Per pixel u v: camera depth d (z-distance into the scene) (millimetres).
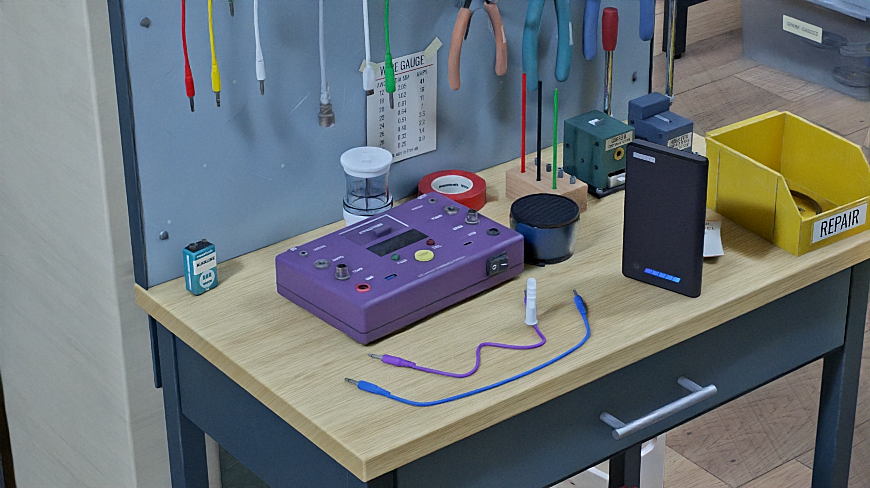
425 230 1788
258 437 1722
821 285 1866
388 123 1895
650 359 1745
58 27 1739
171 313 1754
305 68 1807
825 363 1965
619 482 2320
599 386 1714
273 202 1844
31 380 2069
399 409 1606
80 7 1689
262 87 1731
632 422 1715
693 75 4383
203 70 1736
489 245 1761
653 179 1733
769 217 1848
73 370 1962
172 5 1690
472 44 1927
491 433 1648
